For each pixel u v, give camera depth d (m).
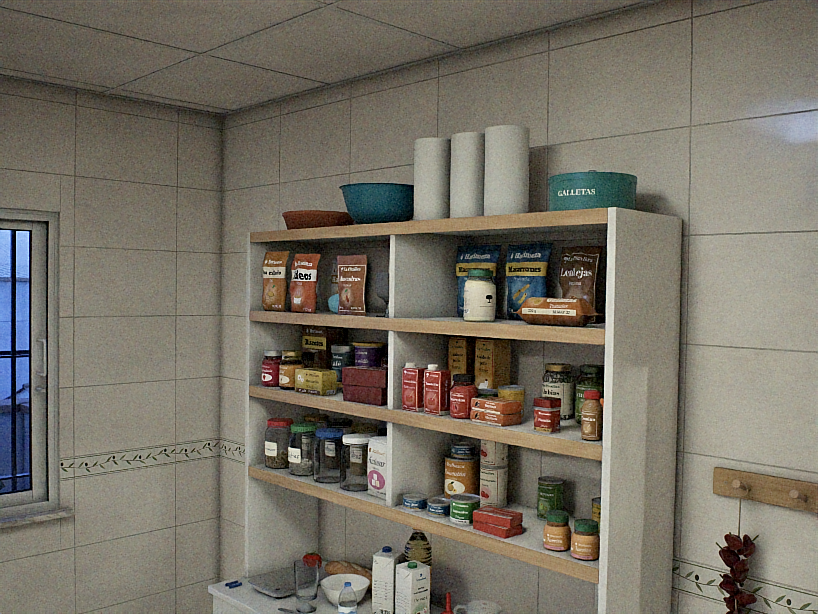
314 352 2.639
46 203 2.741
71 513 2.785
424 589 2.175
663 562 1.814
